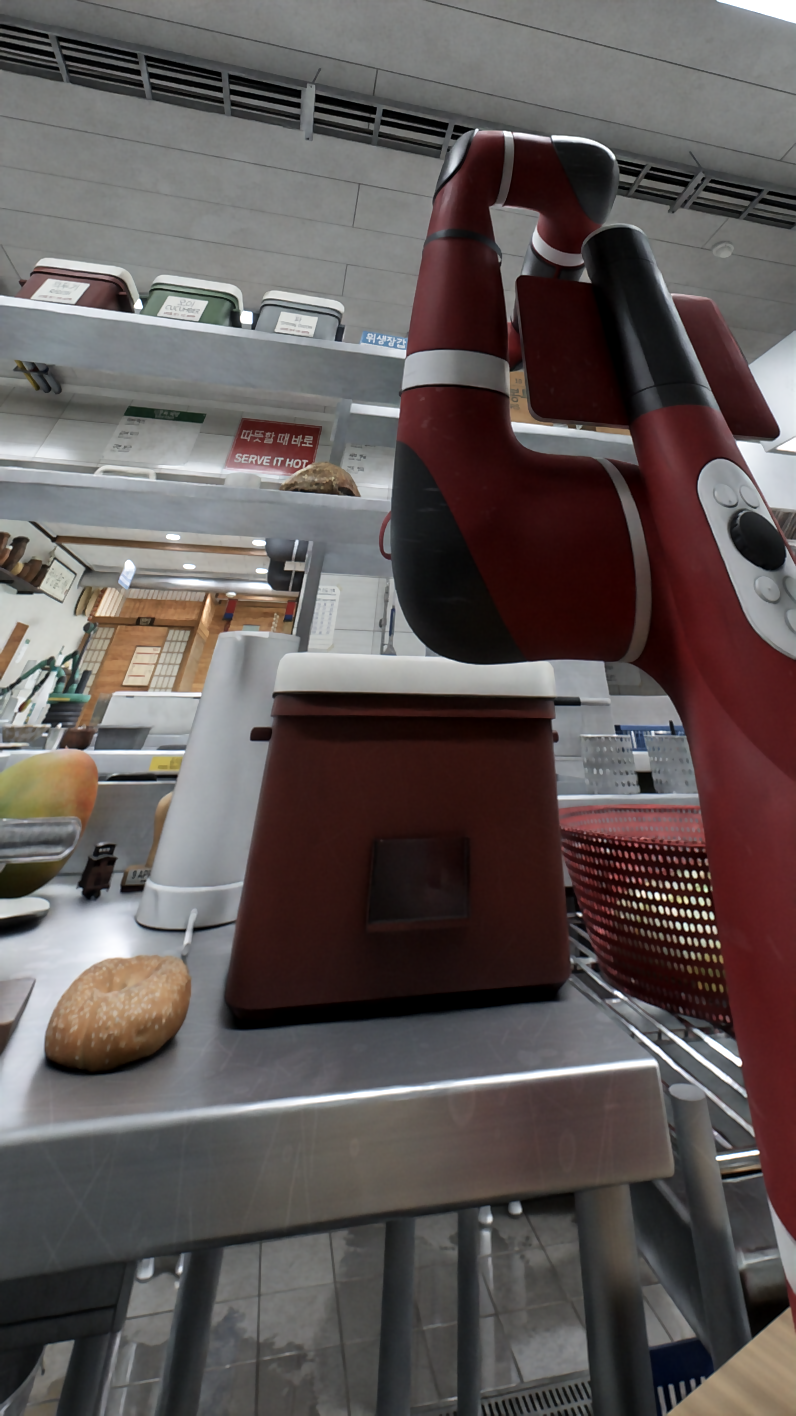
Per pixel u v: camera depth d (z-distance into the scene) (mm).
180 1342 506
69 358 1115
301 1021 339
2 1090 273
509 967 371
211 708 602
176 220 2289
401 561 349
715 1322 282
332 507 851
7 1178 239
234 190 2156
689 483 344
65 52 1718
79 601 7667
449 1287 1261
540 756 459
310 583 979
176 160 2044
